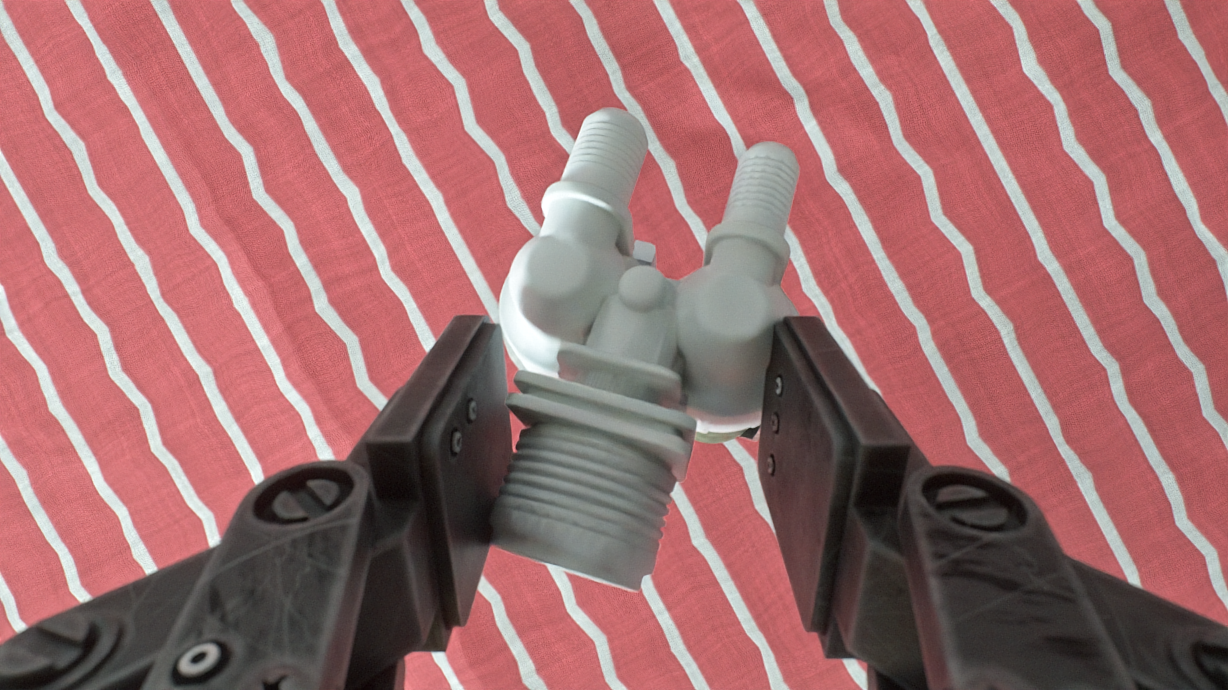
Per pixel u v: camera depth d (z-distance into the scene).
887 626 0.065
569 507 0.086
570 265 0.103
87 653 0.052
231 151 0.222
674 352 0.105
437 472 0.070
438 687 0.227
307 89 0.222
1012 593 0.050
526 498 0.089
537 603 0.227
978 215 0.222
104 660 0.051
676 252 0.223
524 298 0.106
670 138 0.222
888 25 0.220
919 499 0.061
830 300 0.223
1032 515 0.059
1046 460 0.224
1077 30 0.219
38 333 0.226
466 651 0.226
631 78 0.221
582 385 0.091
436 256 0.224
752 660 0.227
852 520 0.069
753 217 0.105
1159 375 0.223
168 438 0.227
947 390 0.224
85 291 0.225
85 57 0.222
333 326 0.224
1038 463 0.224
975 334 0.223
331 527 0.058
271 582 0.052
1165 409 0.223
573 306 0.104
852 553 0.069
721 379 0.105
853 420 0.070
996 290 0.223
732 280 0.100
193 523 0.228
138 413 0.226
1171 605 0.056
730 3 0.220
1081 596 0.050
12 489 0.228
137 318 0.225
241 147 0.222
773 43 0.220
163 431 0.227
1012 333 0.223
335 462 0.068
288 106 0.222
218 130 0.222
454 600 0.078
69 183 0.224
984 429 0.224
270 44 0.222
